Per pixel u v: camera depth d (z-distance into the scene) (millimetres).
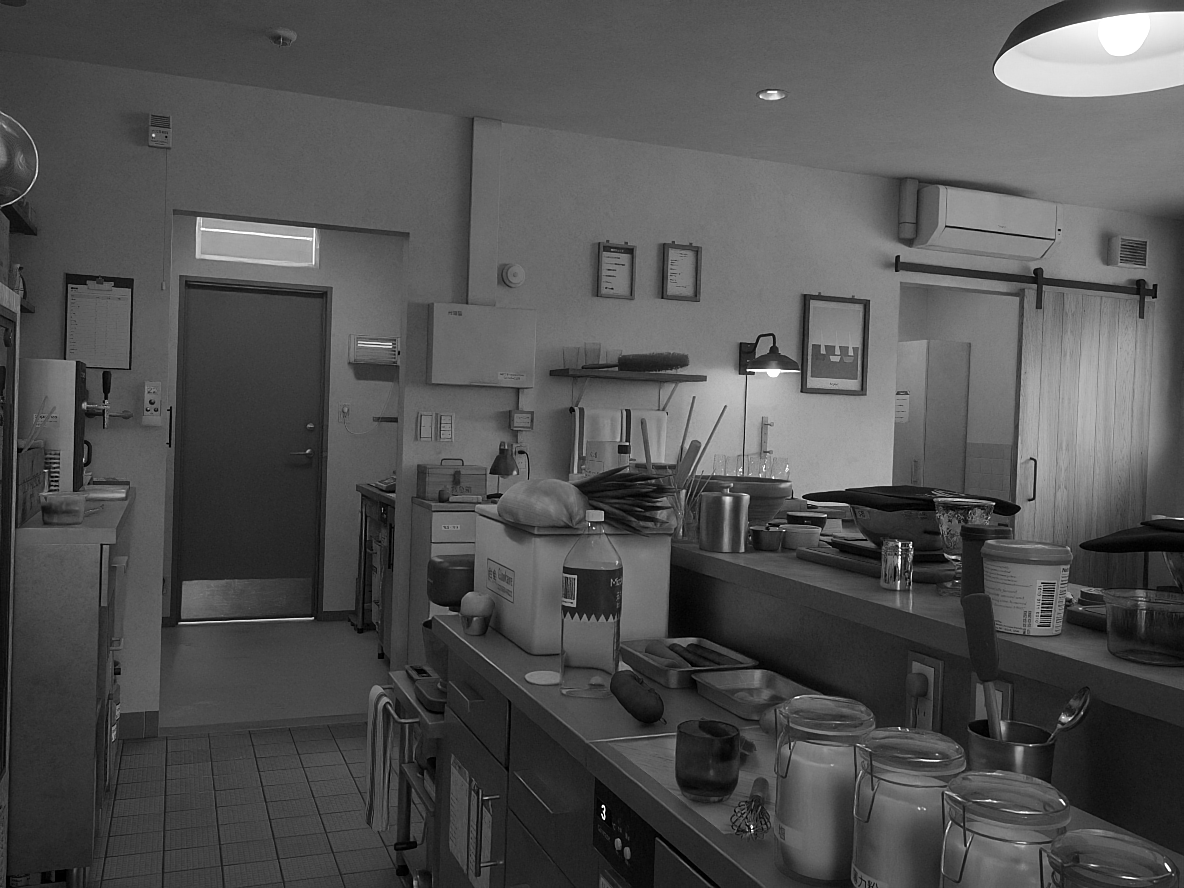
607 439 4526
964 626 1403
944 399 6834
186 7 3237
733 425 4834
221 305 6042
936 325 7220
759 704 1613
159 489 3930
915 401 6856
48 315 3774
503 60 3619
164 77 3893
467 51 3542
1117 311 5632
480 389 4381
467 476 4165
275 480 6182
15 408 2453
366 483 6302
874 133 4353
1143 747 1157
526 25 3288
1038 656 1274
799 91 3842
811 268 4966
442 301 4309
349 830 3137
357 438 6274
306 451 6238
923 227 5073
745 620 1964
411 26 3331
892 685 1560
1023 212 5166
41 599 2544
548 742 1743
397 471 4358
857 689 1639
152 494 3921
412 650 4199
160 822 3143
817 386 4989
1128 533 1390
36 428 3203
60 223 3780
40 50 3682
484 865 1980
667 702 1714
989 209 5086
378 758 2599
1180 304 5874
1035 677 1278
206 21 3349
